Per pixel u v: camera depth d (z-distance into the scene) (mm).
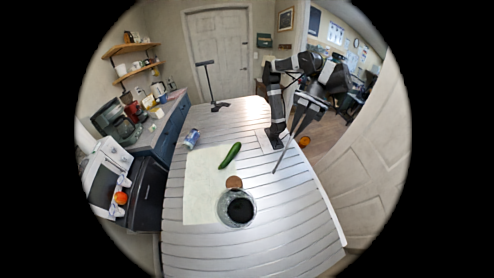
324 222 278
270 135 597
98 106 336
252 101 1014
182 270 150
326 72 183
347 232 378
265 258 213
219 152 581
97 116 262
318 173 927
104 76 342
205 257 213
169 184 430
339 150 655
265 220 325
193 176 472
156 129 592
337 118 2071
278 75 446
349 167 541
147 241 448
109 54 290
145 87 973
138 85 836
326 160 815
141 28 596
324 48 1399
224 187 435
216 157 557
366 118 393
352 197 458
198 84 1636
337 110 2200
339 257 130
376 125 323
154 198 441
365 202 334
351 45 1250
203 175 478
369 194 319
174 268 147
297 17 653
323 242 210
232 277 157
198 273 155
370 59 1431
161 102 882
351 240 298
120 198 246
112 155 303
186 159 547
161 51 1050
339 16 765
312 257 178
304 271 140
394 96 171
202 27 1038
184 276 130
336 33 1112
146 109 827
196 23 968
